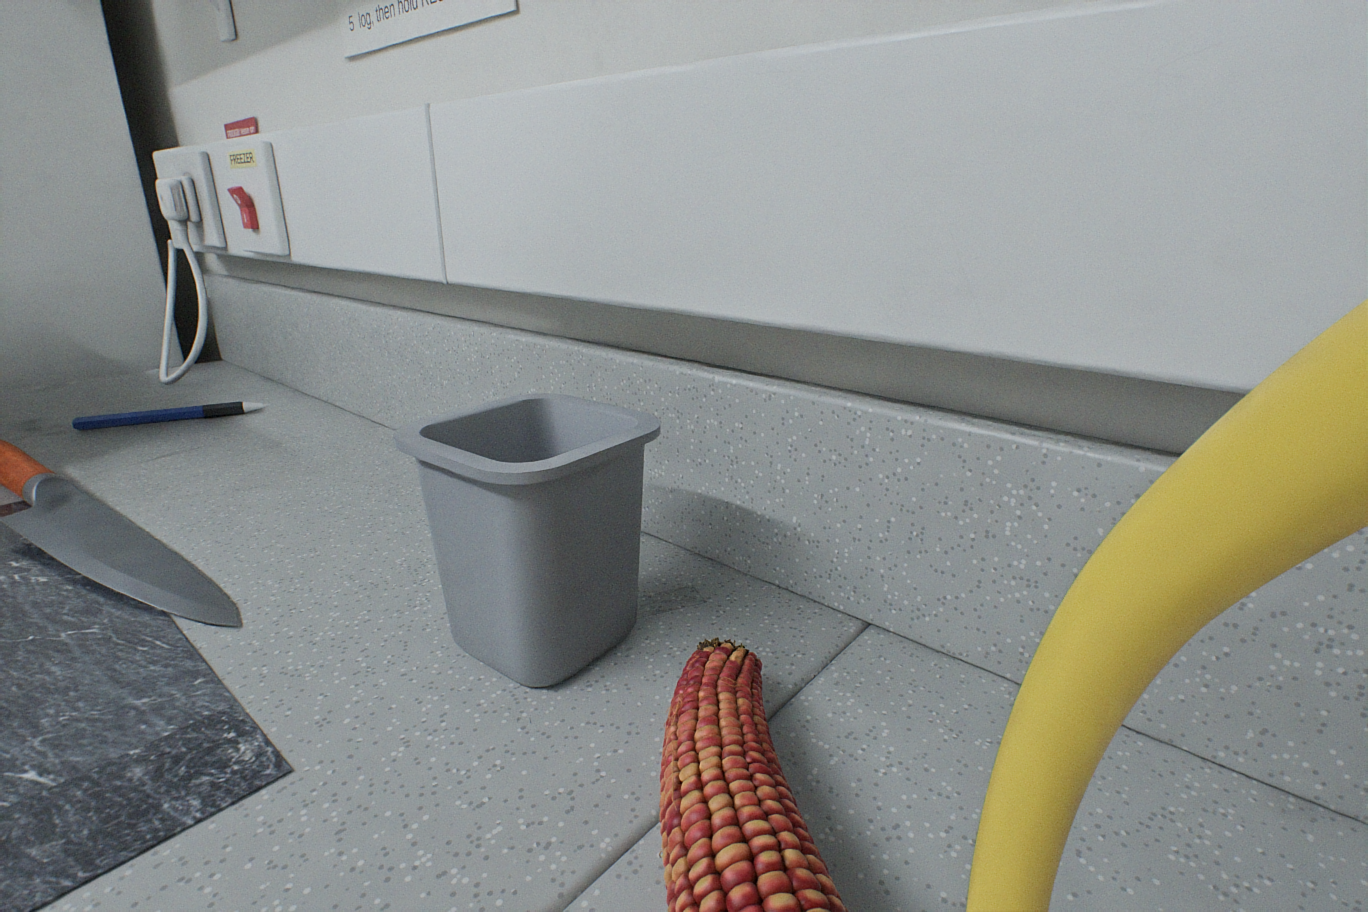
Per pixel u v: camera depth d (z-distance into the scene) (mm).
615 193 306
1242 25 161
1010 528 252
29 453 501
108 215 733
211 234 634
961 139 208
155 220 921
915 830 203
